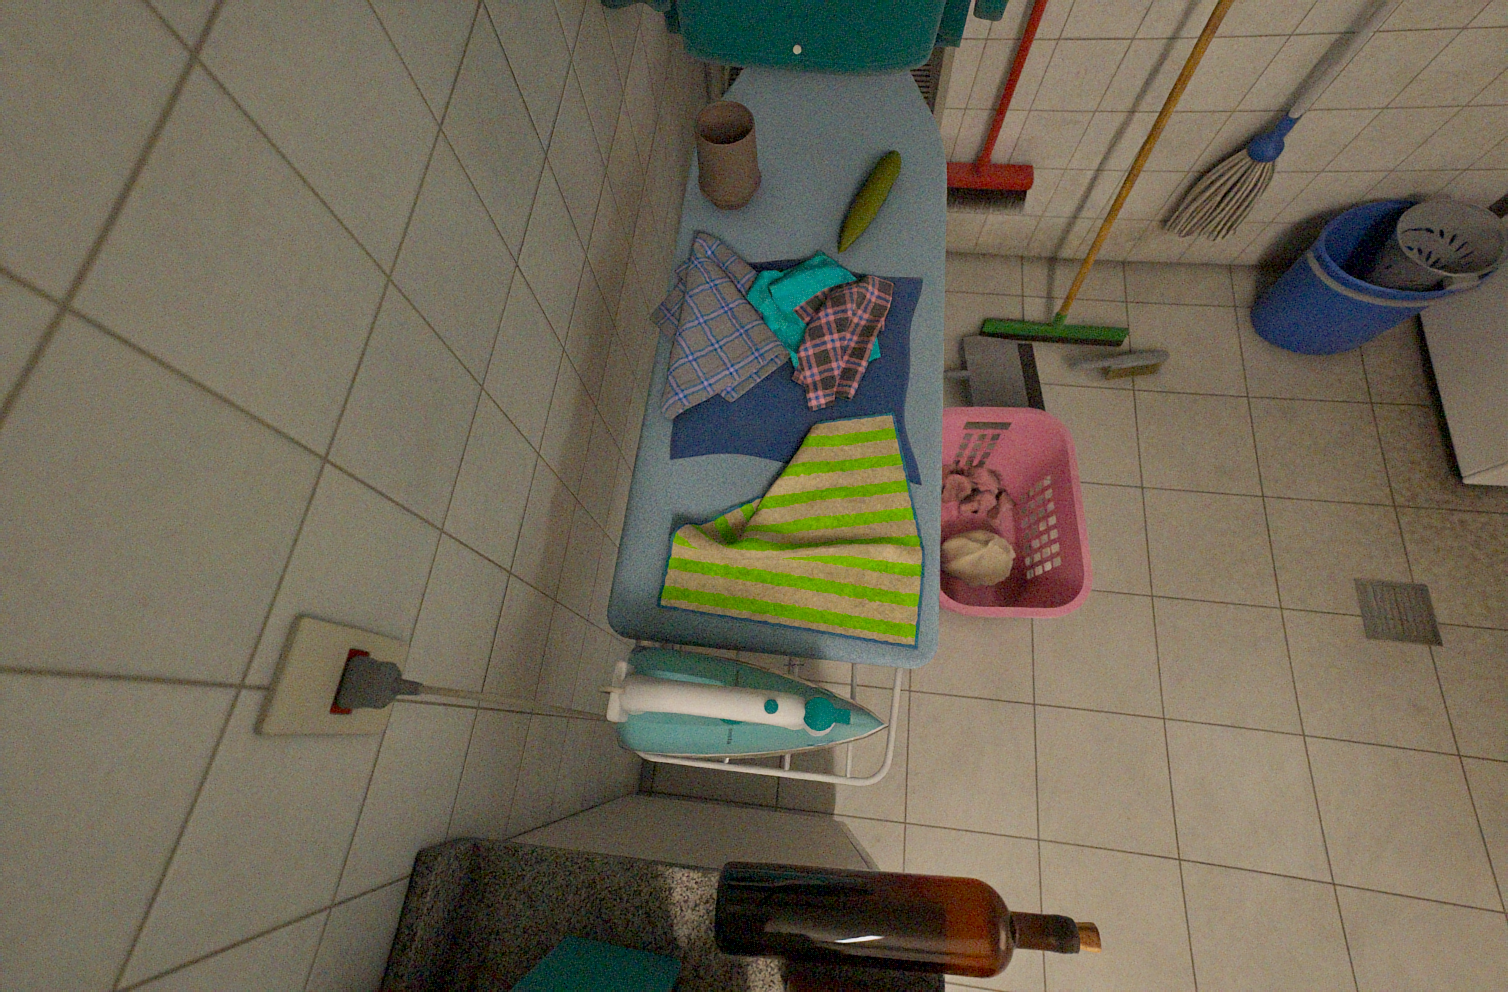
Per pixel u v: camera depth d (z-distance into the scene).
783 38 0.749
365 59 0.428
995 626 1.553
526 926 0.608
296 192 0.381
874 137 0.914
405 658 0.512
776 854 0.859
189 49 0.319
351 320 0.430
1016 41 1.356
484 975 0.597
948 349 1.811
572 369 0.829
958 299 1.864
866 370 0.790
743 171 0.819
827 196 0.883
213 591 0.349
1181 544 1.600
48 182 0.269
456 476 0.576
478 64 0.557
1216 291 1.835
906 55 0.743
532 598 0.769
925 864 1.392
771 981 0.586
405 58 0.466
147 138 0.302
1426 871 1.360
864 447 0.754
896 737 1.479
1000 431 1.510
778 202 0.883
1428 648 1.500
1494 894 1.345
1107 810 1.412
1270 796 1.411
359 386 0.443
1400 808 1.397
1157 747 1.450
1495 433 1.531
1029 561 1.602
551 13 0.686
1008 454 1.584
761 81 0.959
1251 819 1.398
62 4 0.272
